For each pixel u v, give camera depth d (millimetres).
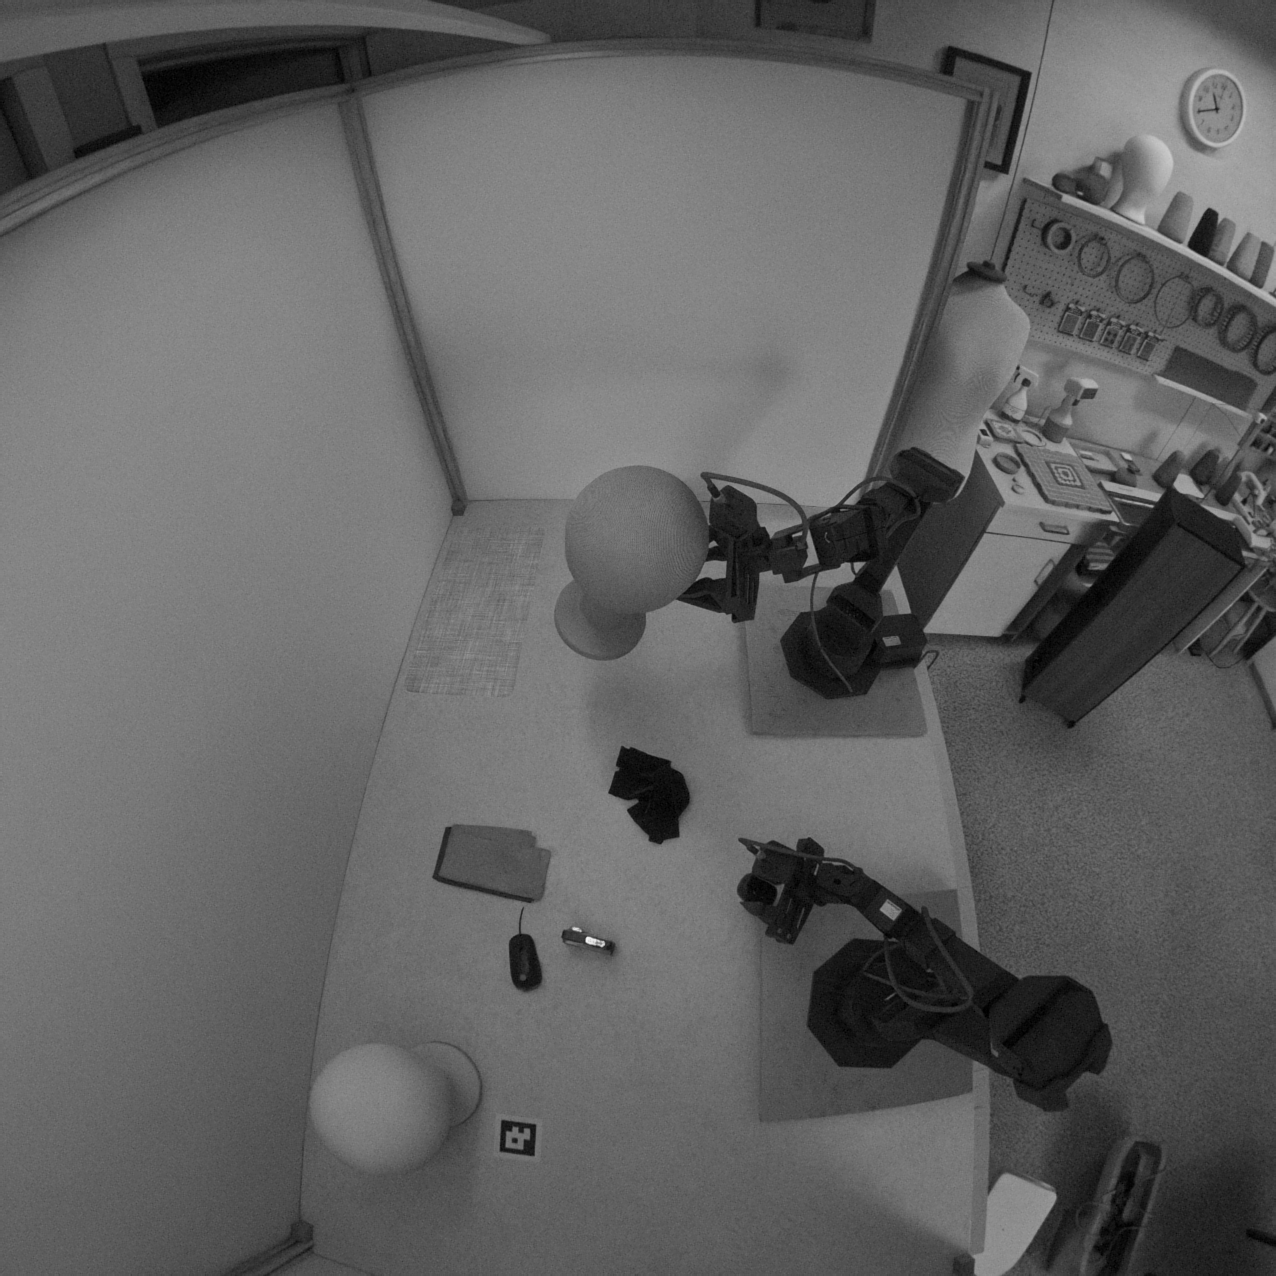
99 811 368
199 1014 445
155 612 459
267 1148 475
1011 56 769
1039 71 774
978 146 585
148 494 435
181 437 471
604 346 1013
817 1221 501
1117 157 890
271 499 650
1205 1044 1007
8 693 276
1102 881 1468
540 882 829
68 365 302
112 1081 287
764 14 830
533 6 779
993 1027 348
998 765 1771
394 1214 503
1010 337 1086
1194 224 940
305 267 629
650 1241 499
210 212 419
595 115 646
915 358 941
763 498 1326
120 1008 334
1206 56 498
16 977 227
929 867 821
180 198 367
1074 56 695
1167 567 1184
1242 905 1271
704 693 1035
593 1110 627
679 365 1041
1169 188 888
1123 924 1358
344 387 797
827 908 781
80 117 305
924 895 779
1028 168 1030
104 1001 317
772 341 980
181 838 479
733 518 551
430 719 1013
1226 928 1241
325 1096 417
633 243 835
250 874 594
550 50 540
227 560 573
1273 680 1707
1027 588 1750
